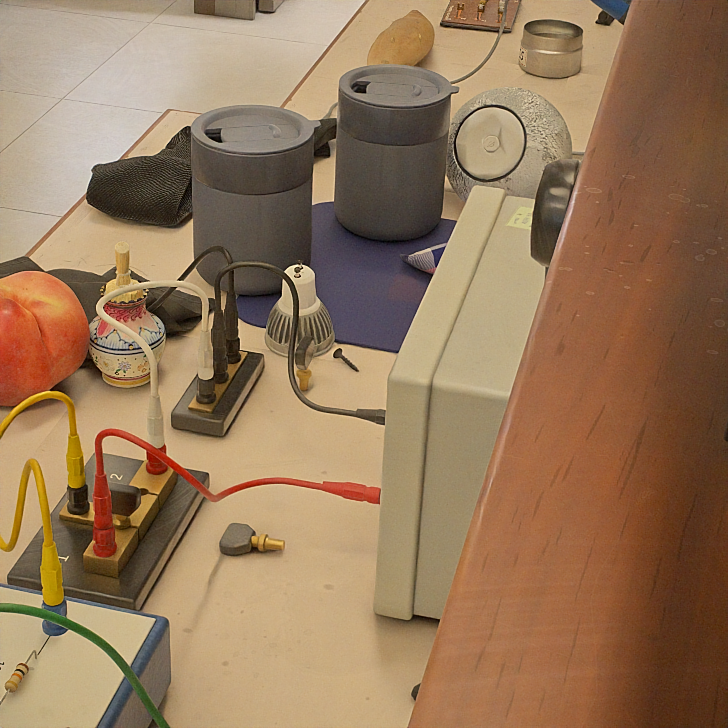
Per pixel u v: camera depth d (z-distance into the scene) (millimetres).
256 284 1098
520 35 1855
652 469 342
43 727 671
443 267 829
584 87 1713
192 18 4203
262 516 892
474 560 311
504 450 346
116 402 990
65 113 3582
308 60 3960
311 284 1030
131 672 650
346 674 781
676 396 369
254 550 865
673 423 358
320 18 4251
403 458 754
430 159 1163
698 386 373
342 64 1742
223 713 753
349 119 1151
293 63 3936
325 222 1223
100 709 682
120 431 770
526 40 1731
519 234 873
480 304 799
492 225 879
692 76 560
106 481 792
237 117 1107
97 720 676
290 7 4321
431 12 1915
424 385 729
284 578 845
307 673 781
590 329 395
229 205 1066
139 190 1202
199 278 1140
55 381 968
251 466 935
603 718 274
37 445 944
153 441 869
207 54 3965
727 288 418
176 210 1196
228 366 1003
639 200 465
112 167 1216
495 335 772
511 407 362
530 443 349
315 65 1737
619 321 400
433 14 1909
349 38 1818
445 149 1178
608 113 525
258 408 991
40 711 679
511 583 305
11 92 3680
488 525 321
